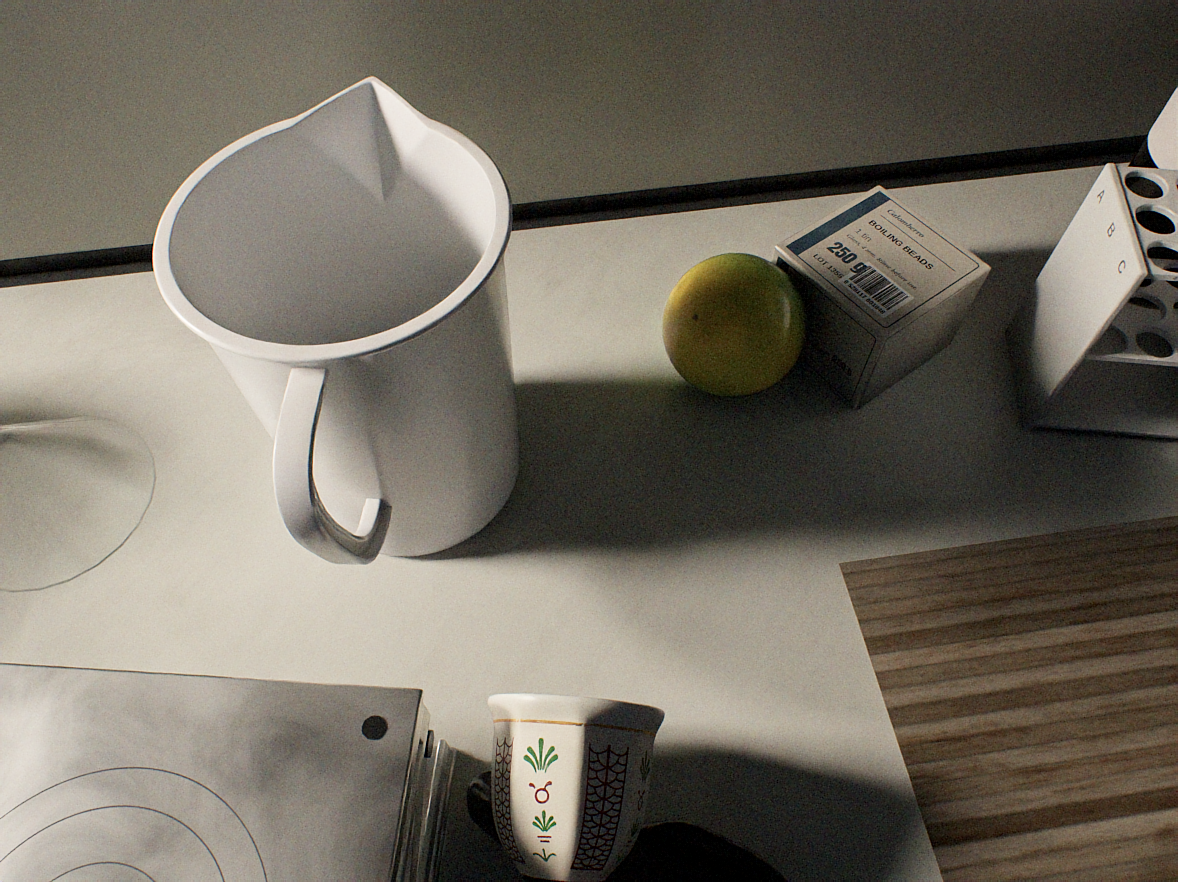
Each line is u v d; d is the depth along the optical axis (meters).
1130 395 0.448
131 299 0.502
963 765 0.356
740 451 0.441
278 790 0.275
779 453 0.440
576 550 0.412
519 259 0.515
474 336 0.305
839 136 0.512
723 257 0.422
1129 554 0.406
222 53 0.416
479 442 0.356
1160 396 0.448
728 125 0.493
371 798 0.274
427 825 0.325
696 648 0.386
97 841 0.268
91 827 0.270
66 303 0.501
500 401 0.356
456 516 0.387
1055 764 0.356
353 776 0.277
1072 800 0.348
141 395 0.464
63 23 0.394
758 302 0.404
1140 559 0.405
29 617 0.397
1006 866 0.336
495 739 0.311
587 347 0.478
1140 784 0.351
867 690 0.375
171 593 0.403
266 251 0.354
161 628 0.394
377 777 0.277
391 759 0.280
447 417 0.324
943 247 0.433
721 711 0.371
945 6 0.450
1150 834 0.341
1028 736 0.362
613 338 0.482
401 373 0.290
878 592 0.397
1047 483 0.429
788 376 0.466
